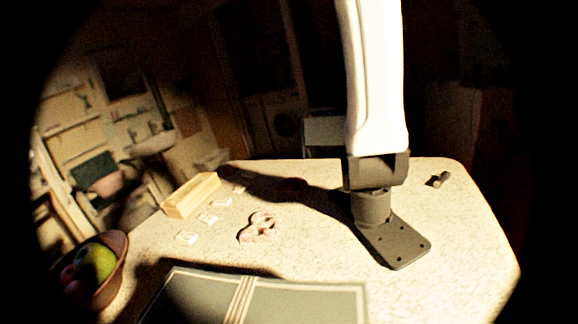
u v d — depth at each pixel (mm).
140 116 1879
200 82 2477
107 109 1551
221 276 167
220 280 163
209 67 2299
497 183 777
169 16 2038
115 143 1649
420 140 2123
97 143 1490
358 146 192
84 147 1379
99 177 1437
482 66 1571
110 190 1268
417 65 1836
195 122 2460
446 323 136
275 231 313
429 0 1505
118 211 1314
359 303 120
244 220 372
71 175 1217
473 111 670
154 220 442
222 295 148
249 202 427
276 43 2343
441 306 153
